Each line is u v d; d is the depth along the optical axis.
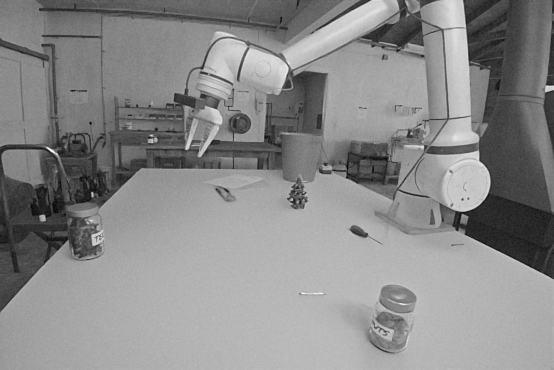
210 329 0.493
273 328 0.507
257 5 4.212
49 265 0.642
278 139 9.437
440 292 0.638
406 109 5.939
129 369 0.394
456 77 0.744
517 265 0.776
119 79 4.689
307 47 0.873
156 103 4.936
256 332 0.494
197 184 1.501
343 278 0.686
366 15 0.847
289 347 0.464
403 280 0.687
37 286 0.558
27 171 3.887
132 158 5.063
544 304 0.584
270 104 9.681
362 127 6.024
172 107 4.858
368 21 0.853
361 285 0.659
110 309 0.519
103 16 4.318
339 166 5.749
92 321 0.482
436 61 0.759
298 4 3.853
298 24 4.438
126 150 5.003
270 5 4.185
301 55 0.878
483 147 2.093
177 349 0.442
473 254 0.844
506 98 1.811
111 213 1.010
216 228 0.943
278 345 0.467
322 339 0.485
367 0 4.467
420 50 5.071
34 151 4.071
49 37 4.240
